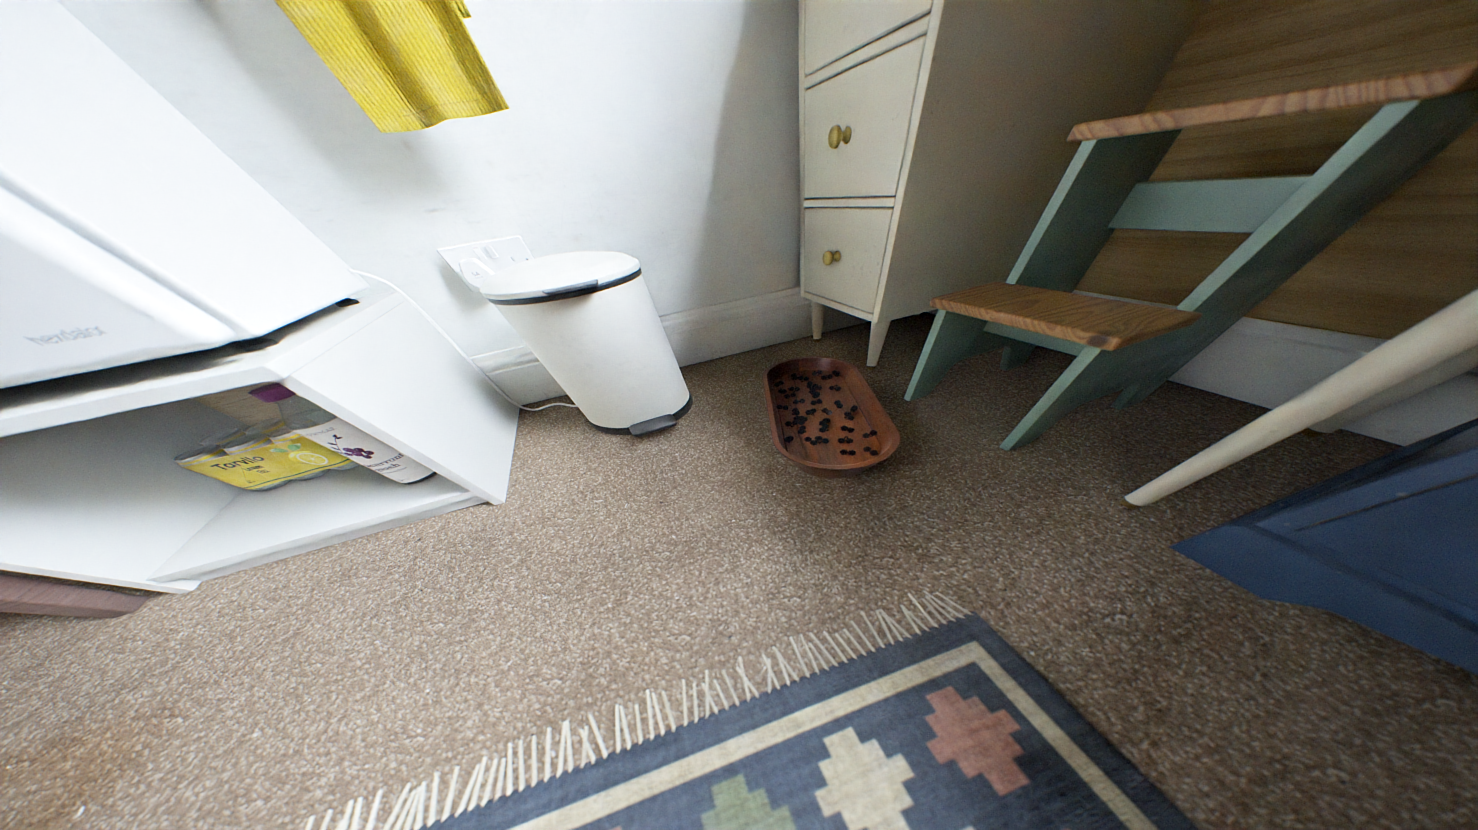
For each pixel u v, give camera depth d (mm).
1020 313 432
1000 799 255
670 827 265
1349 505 273
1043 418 482
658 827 265
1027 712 292
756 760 289
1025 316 423
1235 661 305
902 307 658
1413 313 406
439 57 408
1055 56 420
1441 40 334
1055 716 287
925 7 366
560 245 658
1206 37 438
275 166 481
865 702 311
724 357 963
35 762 361
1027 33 393
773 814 263
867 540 447
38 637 489
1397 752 253
